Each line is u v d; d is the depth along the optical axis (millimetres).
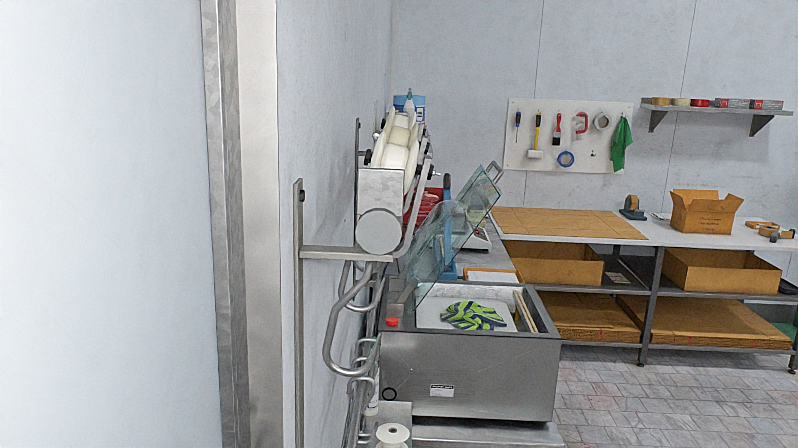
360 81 1656
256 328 692
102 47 376
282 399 718
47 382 332
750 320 3939
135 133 426
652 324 3815
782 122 4013
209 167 580
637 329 3705
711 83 3954
